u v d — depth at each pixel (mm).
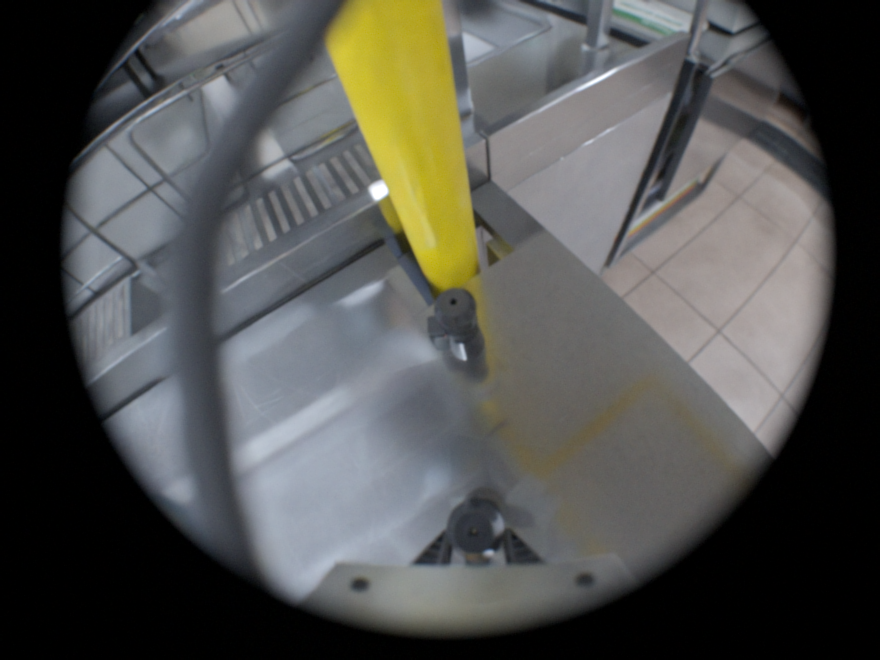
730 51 549
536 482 242
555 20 641
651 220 1187
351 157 408
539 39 603
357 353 323
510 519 231
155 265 435
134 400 325
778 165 1440
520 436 262
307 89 433
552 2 733
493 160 405
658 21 603
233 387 320
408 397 293
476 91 533
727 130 745
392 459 267
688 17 605
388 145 222
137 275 431
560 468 245
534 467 248
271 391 313
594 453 247
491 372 294
